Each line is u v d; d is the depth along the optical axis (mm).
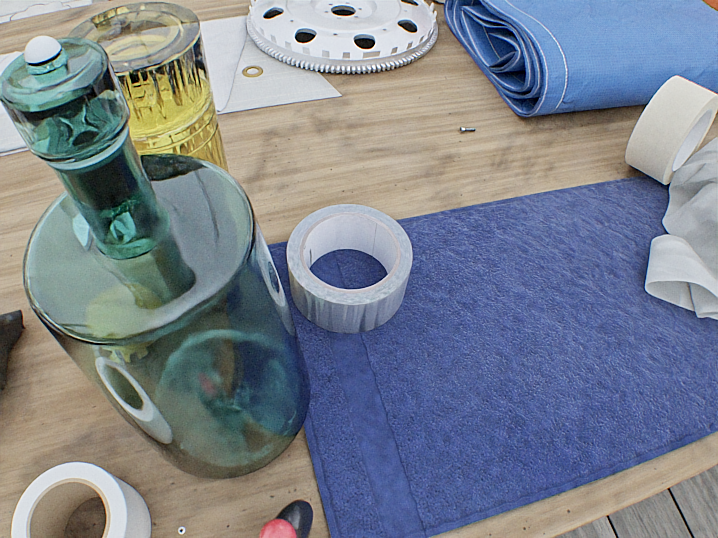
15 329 388
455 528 334
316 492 348
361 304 380
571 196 526
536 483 354
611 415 386
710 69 587
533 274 463
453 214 501
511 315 436
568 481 355
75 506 326
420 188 525
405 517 337
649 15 617
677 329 436
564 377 404
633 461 365
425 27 682
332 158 545
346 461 358
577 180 548
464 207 507
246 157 539
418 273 457
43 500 290
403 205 510
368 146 559
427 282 452
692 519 1055
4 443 350
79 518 325
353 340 415
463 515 339
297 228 417
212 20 707
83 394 378
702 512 1064
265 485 349
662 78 574
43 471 341
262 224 486
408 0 728
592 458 366
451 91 630
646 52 560
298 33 695
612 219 511
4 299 422
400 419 378
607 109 634
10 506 324
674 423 384
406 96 618
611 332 431
